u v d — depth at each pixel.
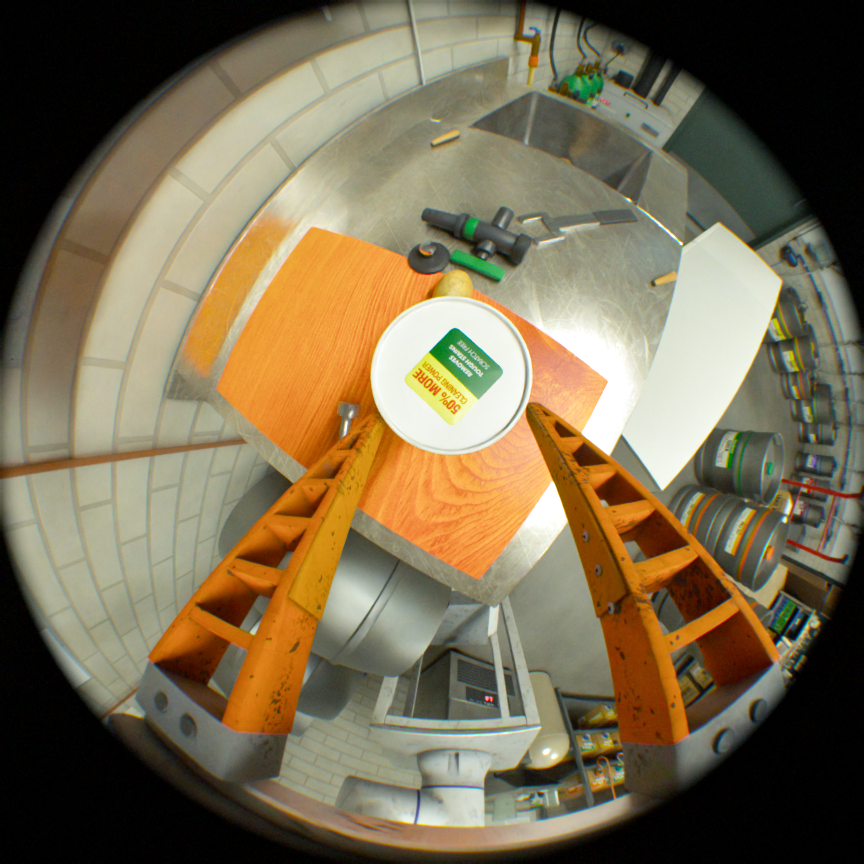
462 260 0.256
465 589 0.287
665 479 0.316
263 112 0.090
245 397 0.300
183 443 0.307
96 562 0.132
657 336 0.246
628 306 0.248
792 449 0.839
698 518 0.820
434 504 0.283
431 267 0.261
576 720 1.054
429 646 1.255
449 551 0.284
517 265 0.260
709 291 0.337
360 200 0.273
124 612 0.180
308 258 0.282
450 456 0.278
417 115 0.233
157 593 0.295
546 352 0.262
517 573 0.279
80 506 0.111
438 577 0.289
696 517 0.835
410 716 0.548
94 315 0.086
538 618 1.183
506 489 0.274
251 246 0.232
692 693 0.667
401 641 0.374
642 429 0.352
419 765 0.267
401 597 0.414
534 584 1.176
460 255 0.255
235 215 0.184
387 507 0.288
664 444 0.331
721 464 0.816
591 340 0.257
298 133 0.151
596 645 1.155
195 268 0.186
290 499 0.066
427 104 0.217
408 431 0.102
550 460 0.076
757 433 0.616
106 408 0.143
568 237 0.250
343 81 0.107
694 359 0.335
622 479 0.056
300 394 0.291
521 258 0.236
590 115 0.211
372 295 0.277
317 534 0.053
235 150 0.111
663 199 0.217
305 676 0.446
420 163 0.260
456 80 0.181
